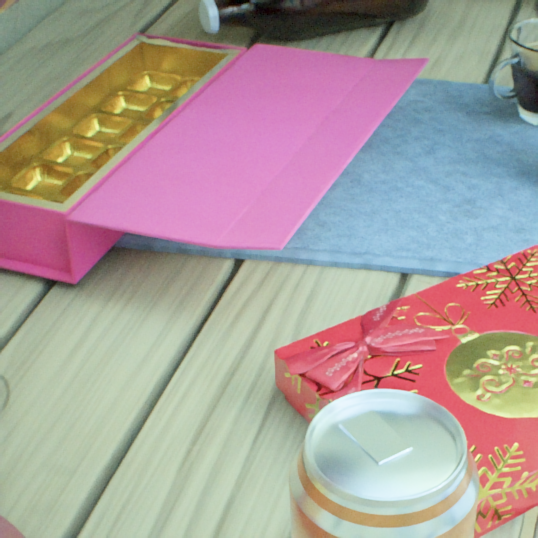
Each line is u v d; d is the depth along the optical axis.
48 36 0.887
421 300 0.567
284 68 0.722
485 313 0.560
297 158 0.627
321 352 0.527
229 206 0.590
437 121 0.769
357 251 0.645
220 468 0.519
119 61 0.746
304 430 0.539
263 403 0.553
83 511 0.505
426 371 0.526
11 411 0.546
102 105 0.738
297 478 0.368
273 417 0.545
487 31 0.900
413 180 0.707
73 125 0.714
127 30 0.894
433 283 0.630
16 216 0.606
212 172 0.618
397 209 0.680
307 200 0.582
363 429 0.372
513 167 0.723
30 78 0.827
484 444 0.490
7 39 0.924
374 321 0.552
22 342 0.586
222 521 0.494
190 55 0.760
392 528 0.352
